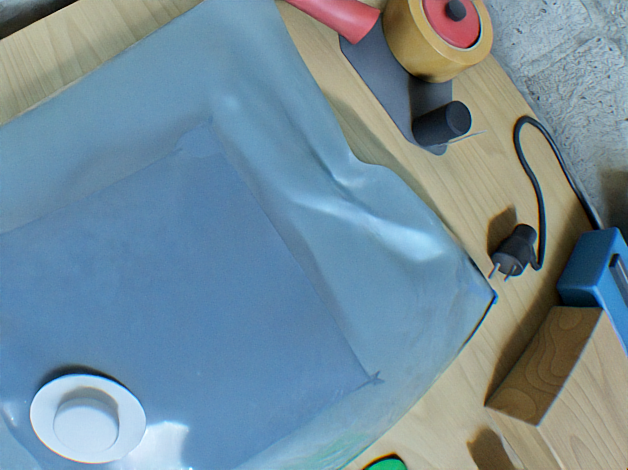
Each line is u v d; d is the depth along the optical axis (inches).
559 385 3.86
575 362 4.08
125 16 13.28
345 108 11.78
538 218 9.13
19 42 12.55
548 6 9.87
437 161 10.71
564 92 9.95
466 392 5.99
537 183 9.69
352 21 11.82
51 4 19.44
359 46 12.94
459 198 9.96
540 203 9.30
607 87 8.01
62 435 4.10
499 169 10.38
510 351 6.47
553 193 9.57
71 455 4.04
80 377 5.08
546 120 11.01
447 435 5.15
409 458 4.95
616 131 7.70
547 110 10.89
